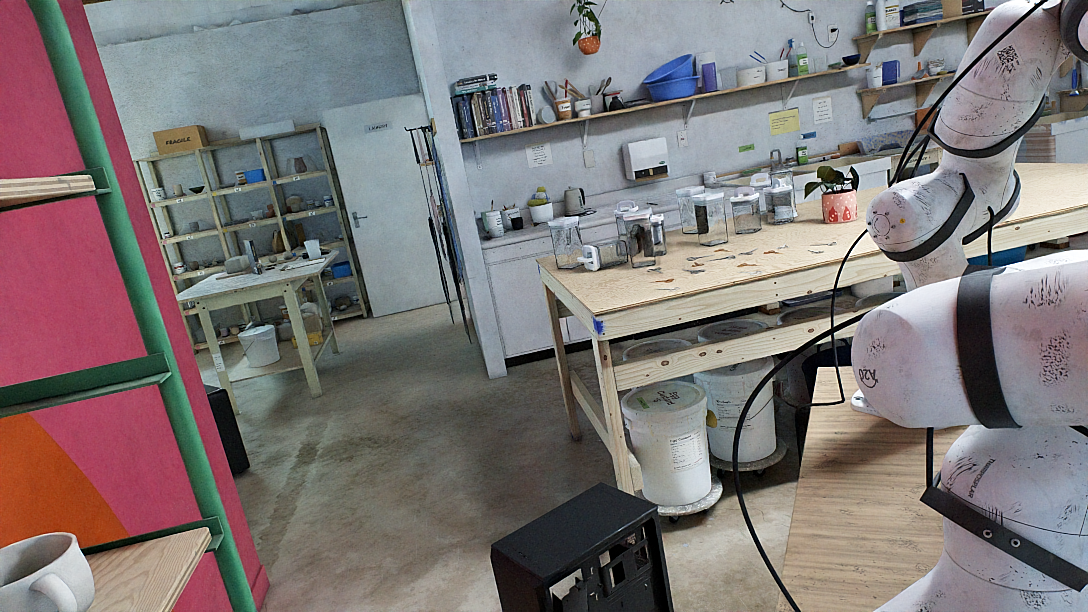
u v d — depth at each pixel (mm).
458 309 6916
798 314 3298
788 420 3294
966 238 1075
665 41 5060
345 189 6944
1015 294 477
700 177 5289
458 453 3621
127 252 744
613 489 2040
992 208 1052
